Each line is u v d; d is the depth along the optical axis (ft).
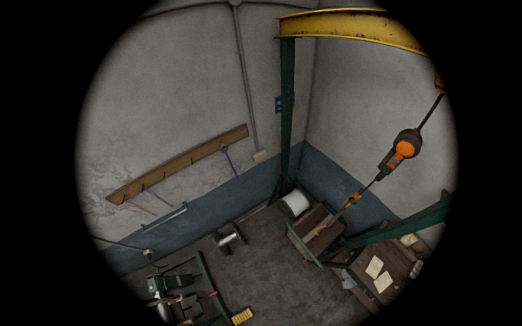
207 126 2.334
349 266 2.239
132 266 3.450
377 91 1.883
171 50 1.250
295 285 3.746
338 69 2.315
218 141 2.628
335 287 3.469
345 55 2.008
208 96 1.992
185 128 2.096
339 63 2.215
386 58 1.439
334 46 2.069
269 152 3.980
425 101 1.239
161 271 3.769
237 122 2.673
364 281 1.932
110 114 1.193
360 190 2.692
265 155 3.720
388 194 2.540
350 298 3.067
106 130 1.251
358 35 0.948
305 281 3.803
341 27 1.028
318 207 4.961
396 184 2.269
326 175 4.513
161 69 1.329
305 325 2.686
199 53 1.483
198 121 2.166
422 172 1.663
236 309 3.227
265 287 3.783
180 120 1.956
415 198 1.913
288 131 3.216
